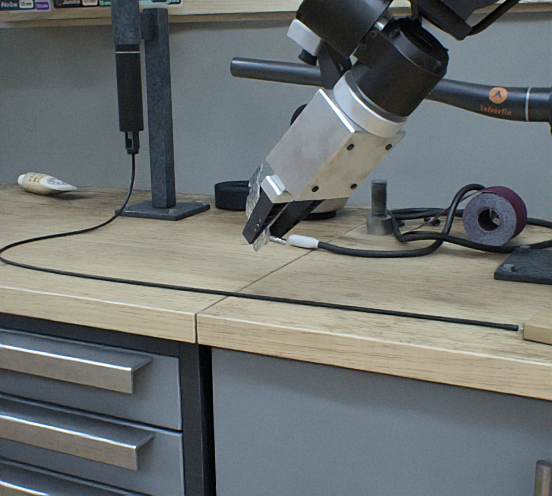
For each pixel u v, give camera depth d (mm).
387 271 858
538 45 1066
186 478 791
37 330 835
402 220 1105
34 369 800
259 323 705
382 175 1193
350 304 751
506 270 821
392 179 1188
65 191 1310
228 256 930
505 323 678
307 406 715
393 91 631
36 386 852
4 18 1409
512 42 1079
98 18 1348
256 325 707
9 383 868
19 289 818
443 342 652
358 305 748
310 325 696
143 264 901
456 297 767
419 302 753
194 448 779
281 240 760
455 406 656
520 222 941
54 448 811
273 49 1226
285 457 736
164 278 845
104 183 1412
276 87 1237
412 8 610
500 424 643
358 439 700
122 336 788
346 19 616
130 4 1050
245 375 737
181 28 1286
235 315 725
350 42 625
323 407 709
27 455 878
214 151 1306
